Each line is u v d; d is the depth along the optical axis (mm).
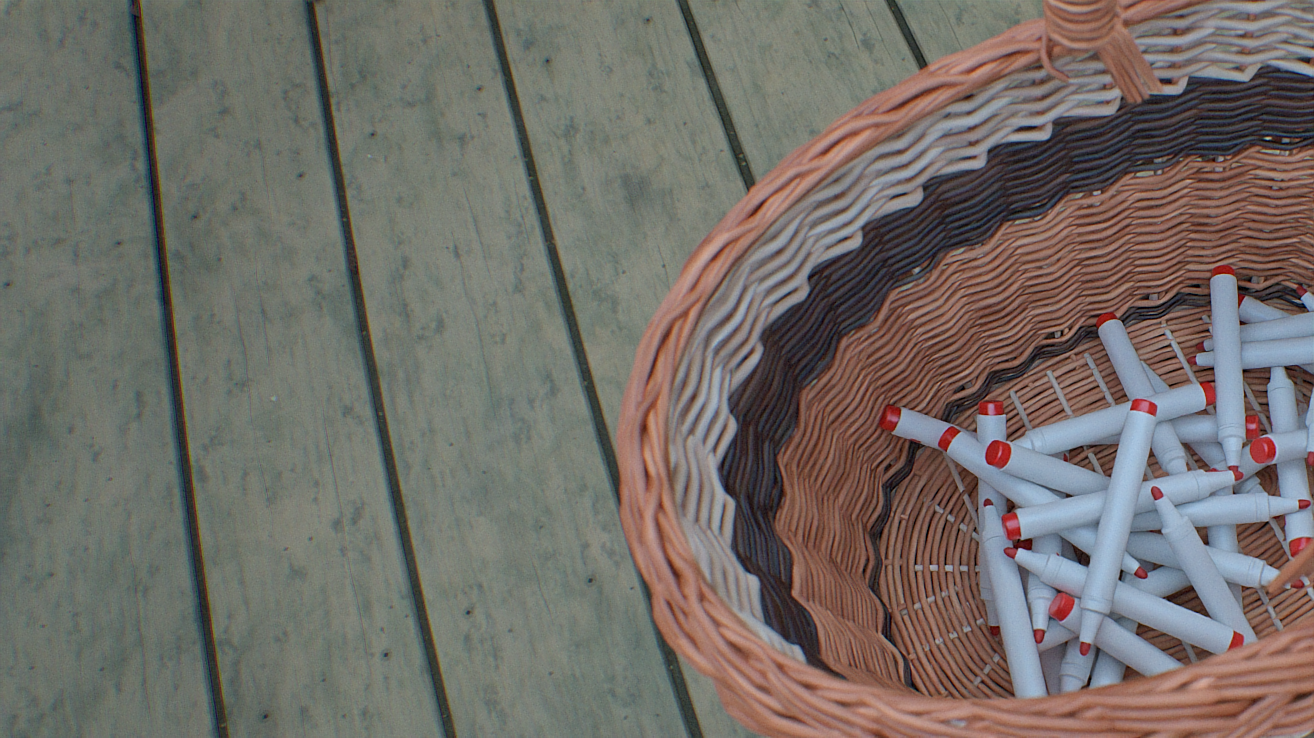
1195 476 577
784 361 483
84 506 683
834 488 574
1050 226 561
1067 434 585
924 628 623
